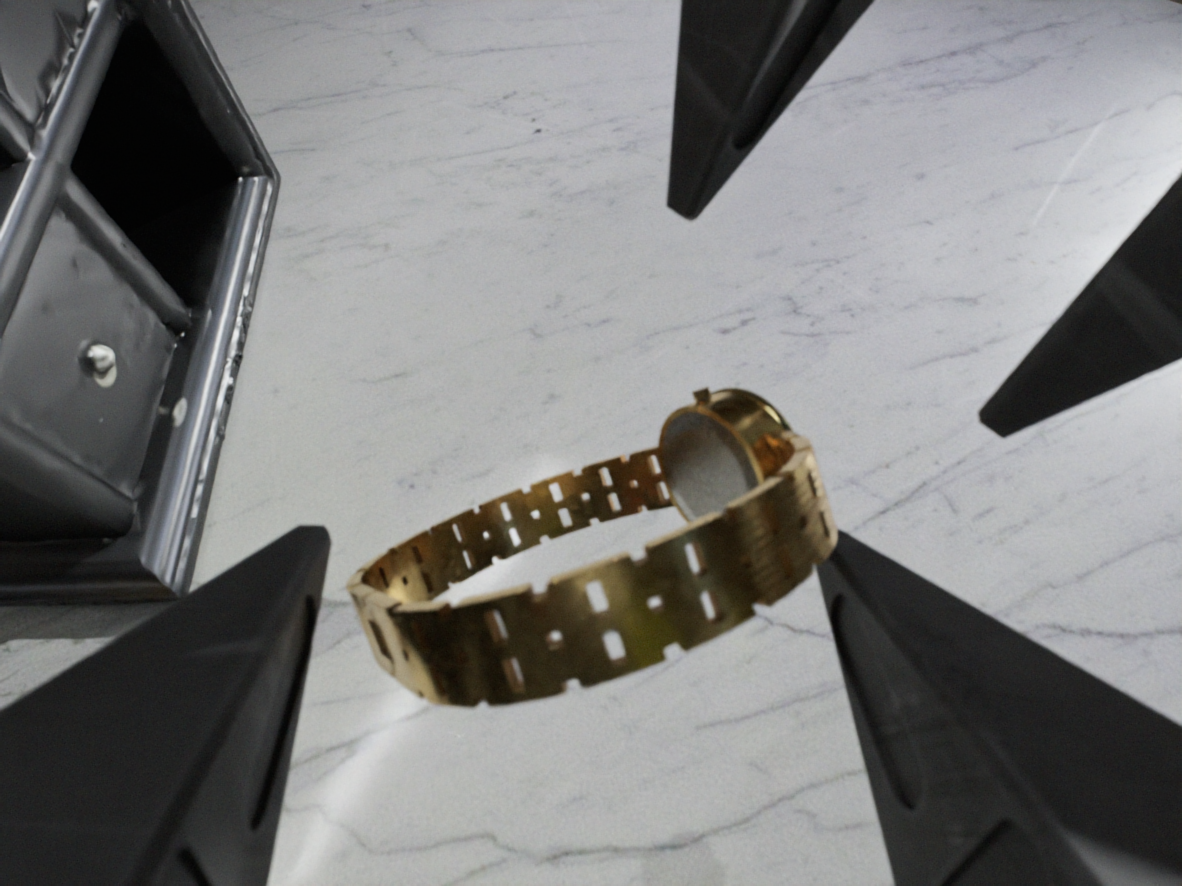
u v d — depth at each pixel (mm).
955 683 71
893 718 79
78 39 269
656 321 355
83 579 283
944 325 352
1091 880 52
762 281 365
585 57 438
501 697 66
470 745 273
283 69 435
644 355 346
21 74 244
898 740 78
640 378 341
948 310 356
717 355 346
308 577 84
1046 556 302
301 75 433
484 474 321
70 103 261
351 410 335
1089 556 302
